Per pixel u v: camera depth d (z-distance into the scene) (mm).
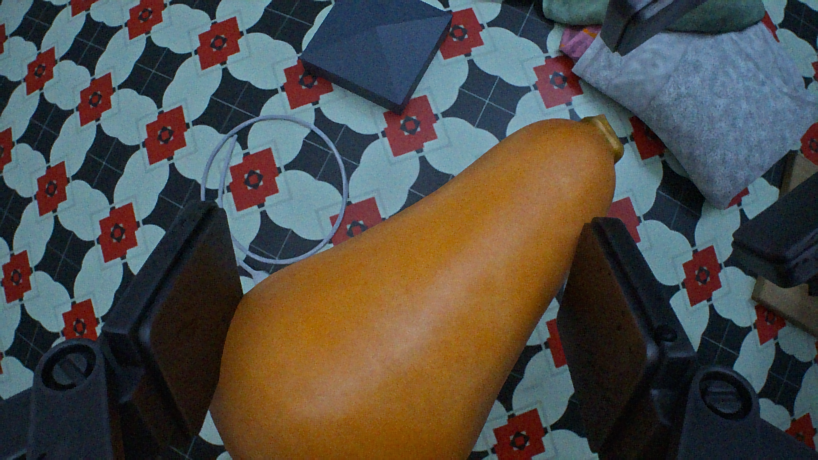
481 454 366
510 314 94
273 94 398
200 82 400
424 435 86
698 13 313
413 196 388
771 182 389
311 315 90
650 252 383
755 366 370
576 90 398
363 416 82
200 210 89
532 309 98
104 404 53
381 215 387
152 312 66
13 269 383
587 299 90
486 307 92
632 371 68
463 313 91
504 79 399
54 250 385
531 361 374
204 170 388
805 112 319
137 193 390
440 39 385
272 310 94
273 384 84
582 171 99
